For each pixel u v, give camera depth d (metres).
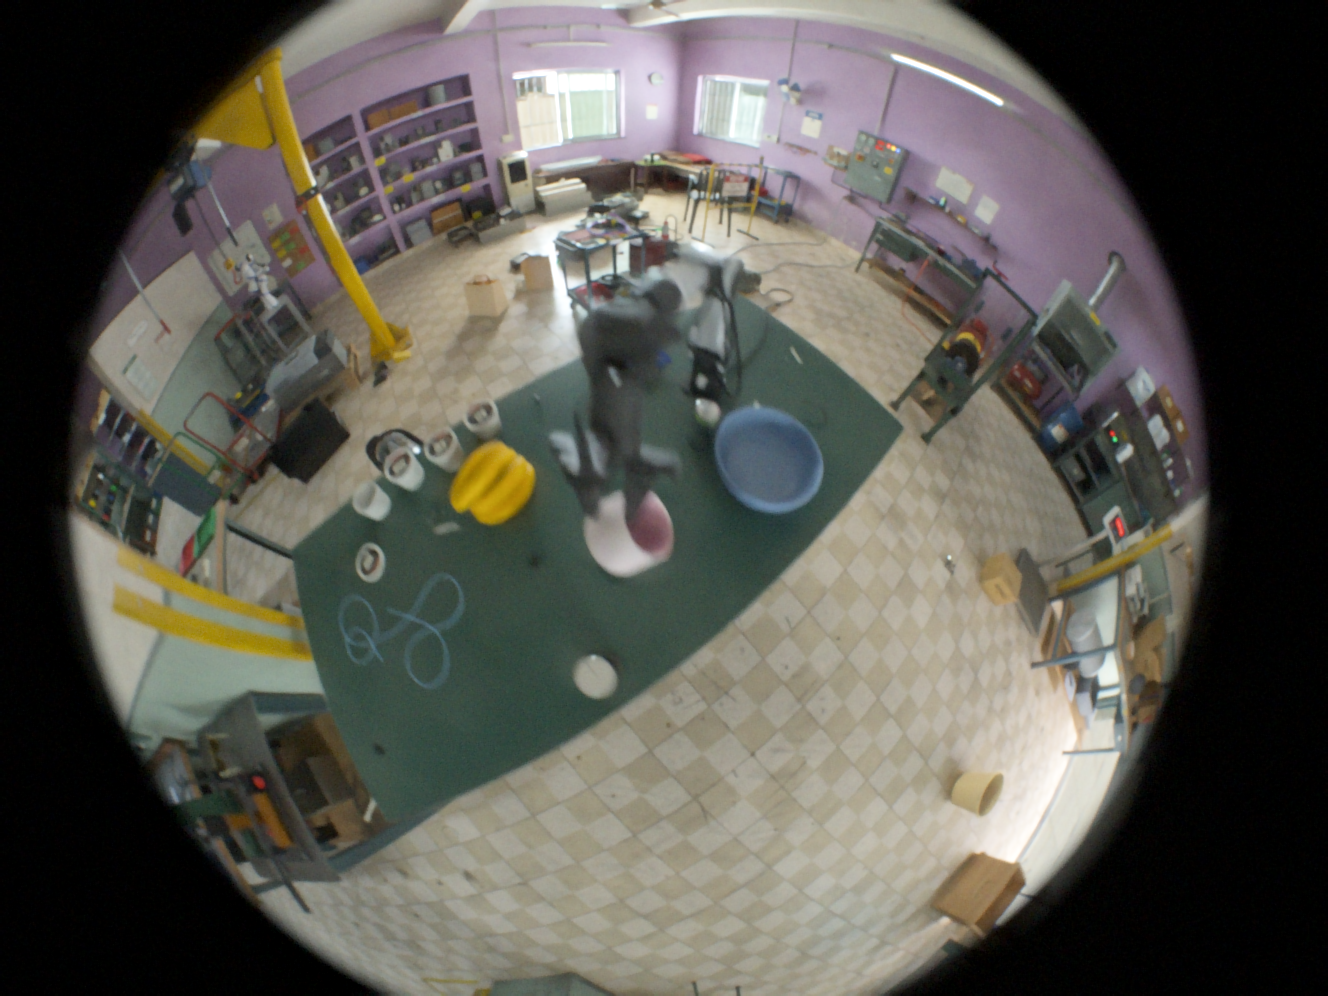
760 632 1.259
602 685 0.362
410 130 1.939
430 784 0.379
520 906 0.577
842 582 1.348
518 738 0.449
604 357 0.288
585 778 0.970
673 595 0.580
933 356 1.589
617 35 1.671
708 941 0.467
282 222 1.493
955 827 0.552
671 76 2.579
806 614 1.287
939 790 0.738
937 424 1.614
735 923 0.529
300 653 0.488
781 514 0.655
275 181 1.022
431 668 0.495
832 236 3.255
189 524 1.282
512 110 2.272
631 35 1.715
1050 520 1.443
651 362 0.296
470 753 0.425
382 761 0.382
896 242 2.250
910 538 1.439
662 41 1.909
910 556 1.391
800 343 0.924
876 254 2.870
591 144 3.285
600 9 1.167
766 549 0.620
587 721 0.472
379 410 1.825
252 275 1.250
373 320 1.836
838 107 1.737
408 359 2.059
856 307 2.497
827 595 1.322
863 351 2.158
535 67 1.809
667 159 3.656
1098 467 1.216
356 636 0.504
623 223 1.785
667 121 3.379
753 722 1.079
